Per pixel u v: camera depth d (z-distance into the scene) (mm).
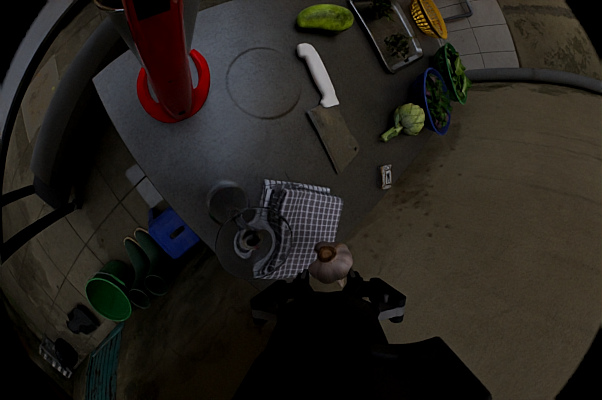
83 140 444
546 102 350
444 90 543
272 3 276
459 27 751
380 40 437
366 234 487
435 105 493
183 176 279
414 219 438
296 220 327
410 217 450
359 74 419
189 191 288
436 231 375
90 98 405
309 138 384
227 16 245
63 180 393
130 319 672
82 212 591
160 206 858
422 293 291
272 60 312
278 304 176
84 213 600
